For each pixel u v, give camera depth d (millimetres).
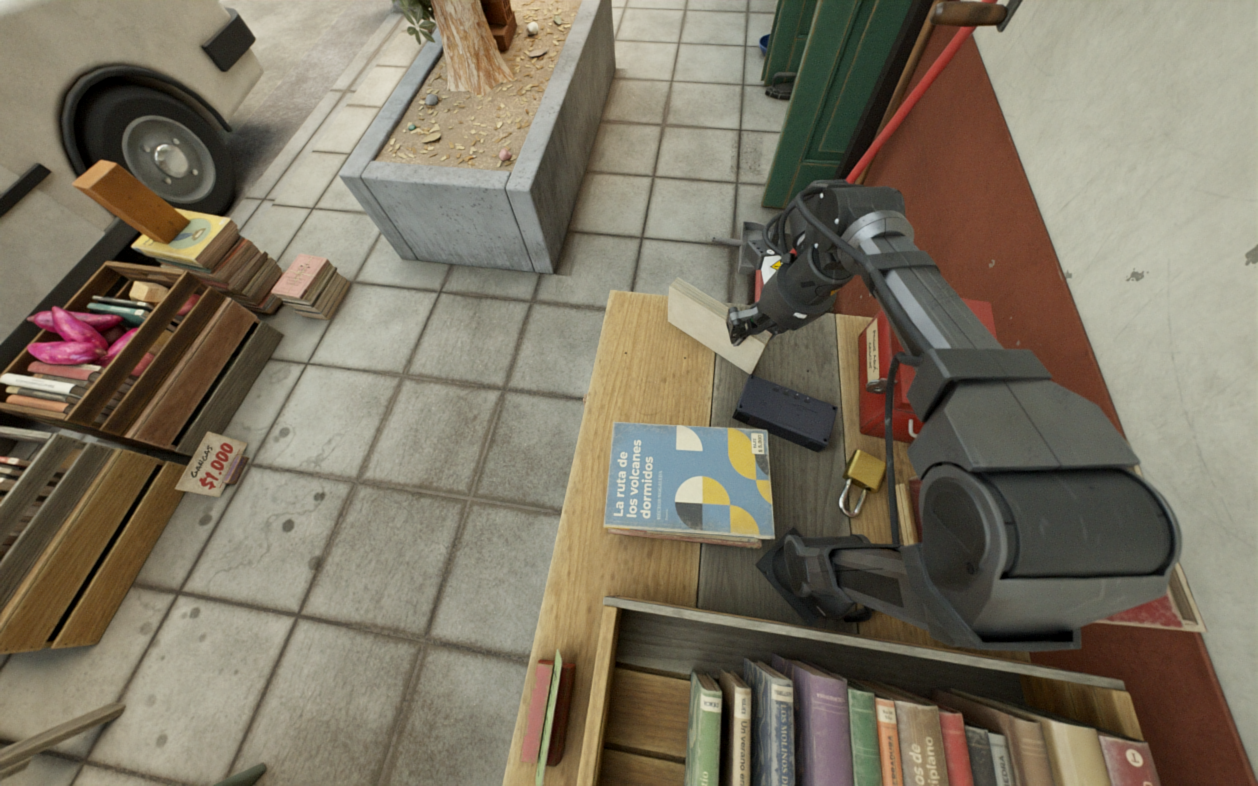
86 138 1558
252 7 2992
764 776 400
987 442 215
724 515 532
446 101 1691
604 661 433
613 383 718
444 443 1486
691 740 457
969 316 273
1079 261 630
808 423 634
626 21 2734
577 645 550
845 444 658
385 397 1575
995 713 415
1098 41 643
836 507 616
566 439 1478
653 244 1870
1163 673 464
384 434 1509
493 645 1209
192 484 1350
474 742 1112
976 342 257
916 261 312
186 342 1393
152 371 1314
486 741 1112
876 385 590
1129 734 394
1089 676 418
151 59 1703
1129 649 500
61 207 1504
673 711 509
